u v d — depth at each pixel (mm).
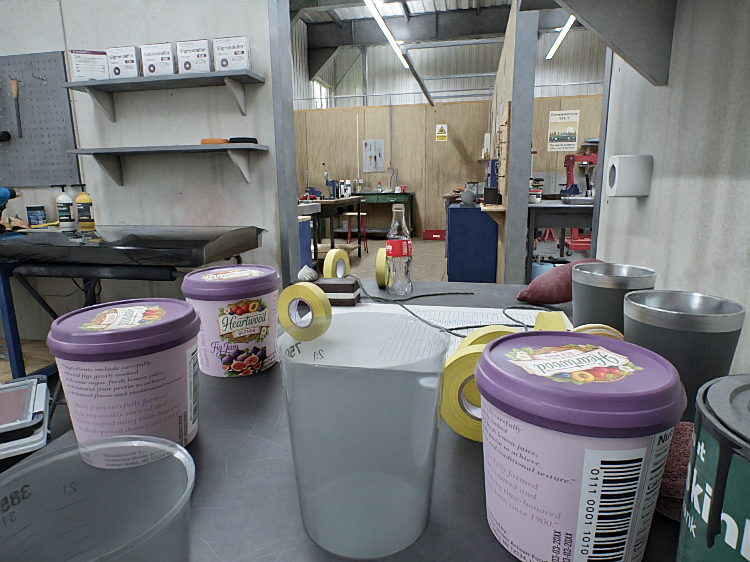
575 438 237
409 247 905
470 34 11143
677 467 303
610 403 230
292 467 371
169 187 2547
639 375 261
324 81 13440
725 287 505
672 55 661
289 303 659
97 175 2628
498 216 4012
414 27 11376
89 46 2481
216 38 2202
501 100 5129
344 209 6580
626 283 489
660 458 248
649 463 243
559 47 12918
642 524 257
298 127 9557
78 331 345
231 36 2308
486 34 11012
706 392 208
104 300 2789
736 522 169
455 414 402
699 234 566
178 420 389
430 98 7879
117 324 372
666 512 308
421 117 9003
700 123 572
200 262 1819
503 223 4015
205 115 2420
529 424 249
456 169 9058
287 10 2350
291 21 9261
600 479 241
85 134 2592
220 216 2516
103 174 2618
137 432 367
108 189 2631
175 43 2377
